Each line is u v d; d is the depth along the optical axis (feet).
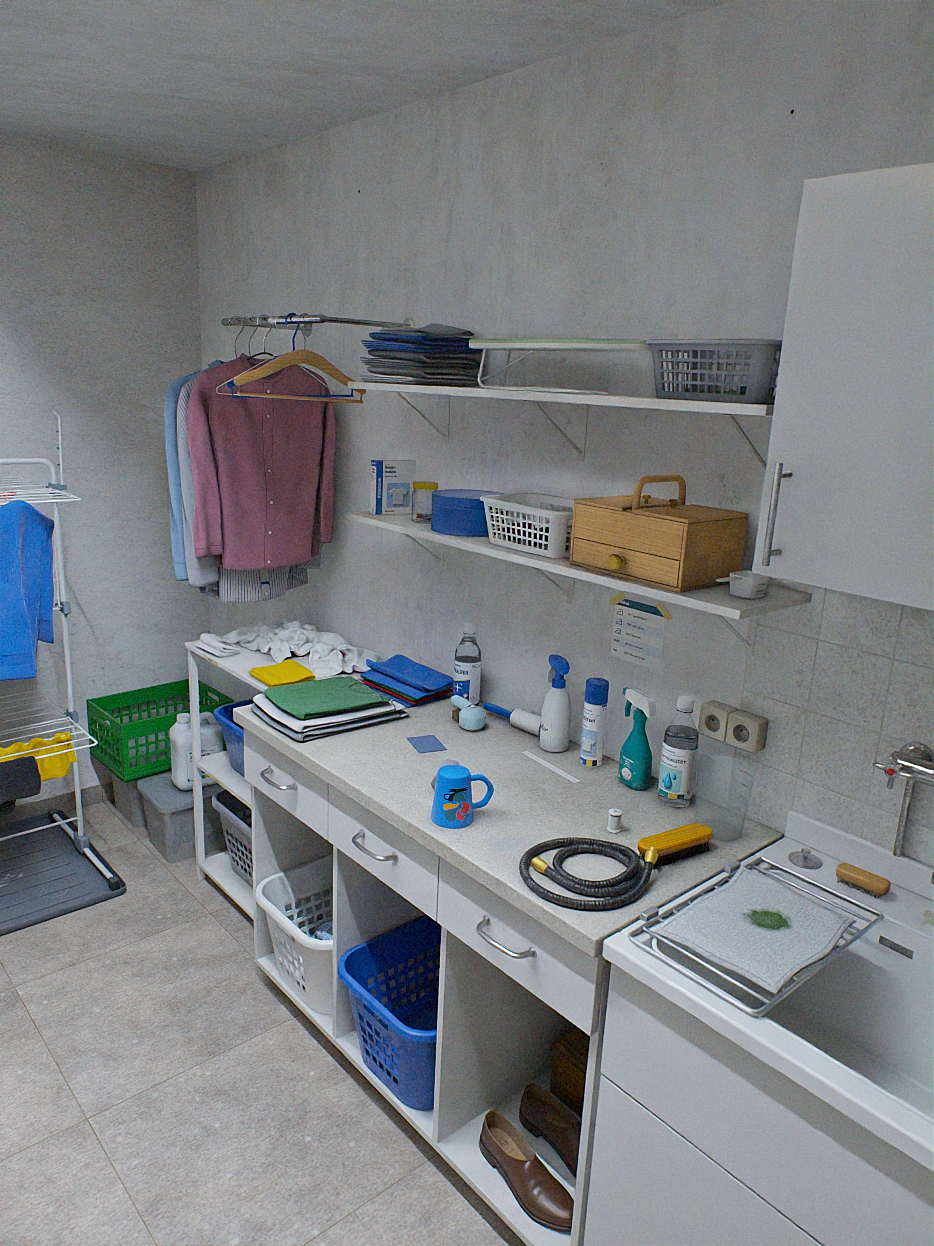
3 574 8.697
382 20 6.197
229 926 9.710
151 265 11.167
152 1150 6.897
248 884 10.094
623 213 6.476
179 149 10.162
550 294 7.108
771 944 4.844
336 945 7.447
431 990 8.362
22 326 10.369
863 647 5.574
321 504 9.424
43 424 10.757
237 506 8.833
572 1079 6.999
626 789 6.727
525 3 5.809
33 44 6.991
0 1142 6.905
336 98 8.004
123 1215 6.359
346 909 7.428
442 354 7.361
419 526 7.654
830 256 4.412
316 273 9.548
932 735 5.328
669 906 5.233
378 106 8.184
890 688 5.481
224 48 6.883
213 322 11.464
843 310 4.400
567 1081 7.047
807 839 5.989
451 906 6.002
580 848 5.760
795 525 4.750
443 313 8.102
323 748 7.207
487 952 5.771
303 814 7.412
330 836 7.119
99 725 11.524
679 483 6.136
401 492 8.264
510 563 7.892
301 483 9.248
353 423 9.416
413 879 6.304
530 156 7.066
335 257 9.246
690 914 5.081
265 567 9.159
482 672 8.389
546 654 7.709
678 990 4.529
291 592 10.910
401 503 8.292
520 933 5.491
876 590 4.470
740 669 6.266
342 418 9.558
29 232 10.200
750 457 5.979
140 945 9.321
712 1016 4.385
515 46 6.563
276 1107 7.352
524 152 7.107
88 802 12.181
